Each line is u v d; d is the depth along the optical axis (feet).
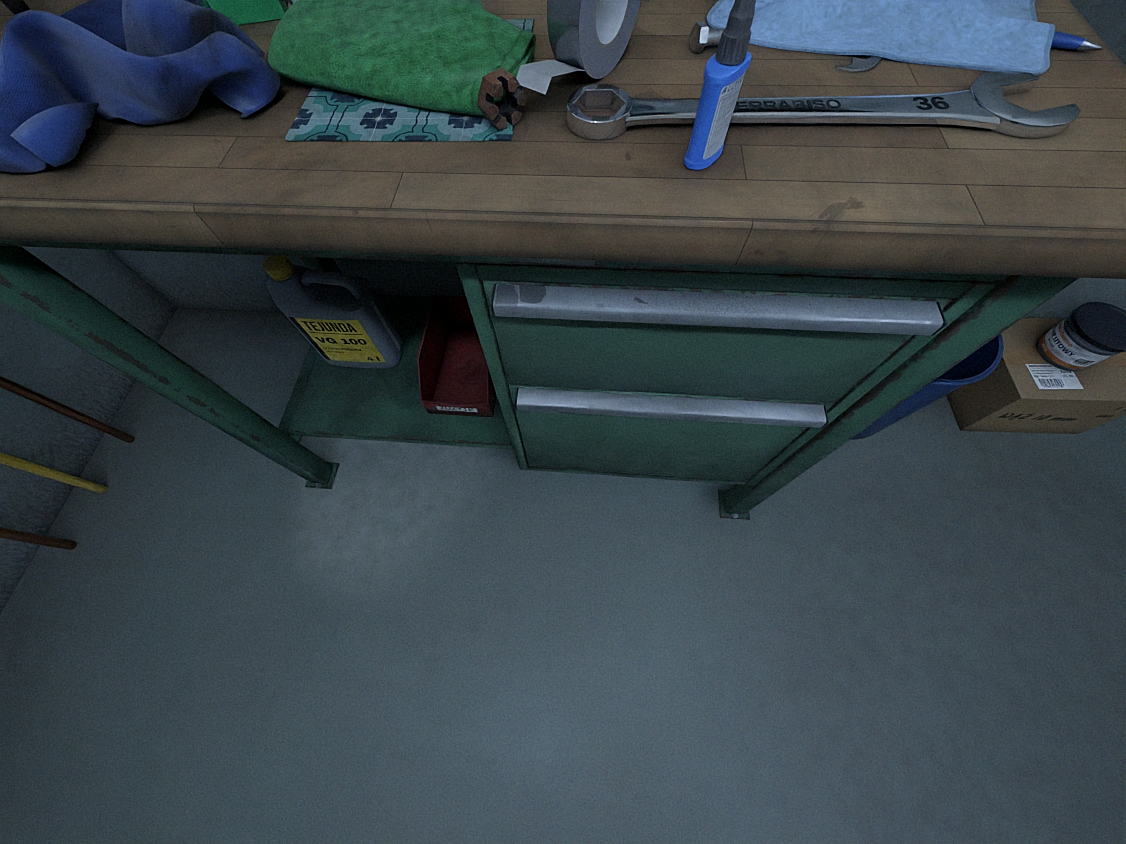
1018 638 3.147
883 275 1.284
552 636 3.257
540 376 1.950
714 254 1.087
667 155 1.120
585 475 3.793
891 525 3.521
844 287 1.340
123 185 1.143
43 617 3.440
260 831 2.824
